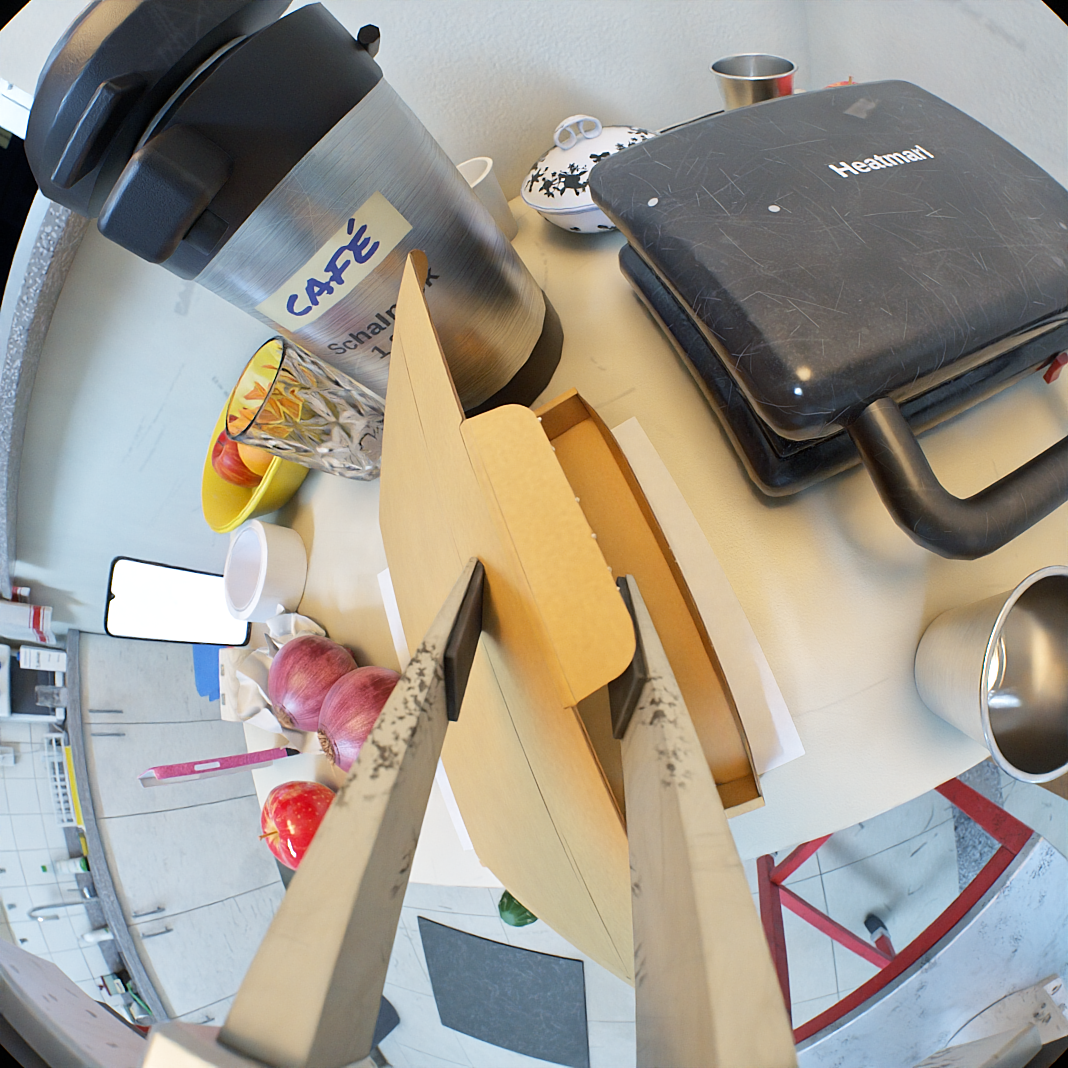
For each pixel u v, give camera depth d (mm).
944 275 83
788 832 157
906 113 88
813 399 106
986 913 121
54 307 209
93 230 183
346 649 297
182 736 1123
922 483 95
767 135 123
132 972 429
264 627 375
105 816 699
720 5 153
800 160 114
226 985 658
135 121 50
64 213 115
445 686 69
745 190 124
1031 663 97
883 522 170
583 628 72
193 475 571
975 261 76
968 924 128
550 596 75
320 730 204
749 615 194
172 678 1189
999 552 134
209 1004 552
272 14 61
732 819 172
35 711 734
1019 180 59
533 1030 727
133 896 618
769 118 124
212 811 1076
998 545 83
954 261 81
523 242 327
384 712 51
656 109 274
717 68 190
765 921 419
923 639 145
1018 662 106
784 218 114
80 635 891
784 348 110
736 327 121
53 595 660
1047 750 65
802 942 562
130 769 872
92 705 842
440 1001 871
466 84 226
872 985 163
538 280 307
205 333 366
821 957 522
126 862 673
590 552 74
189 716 1188
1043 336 98
